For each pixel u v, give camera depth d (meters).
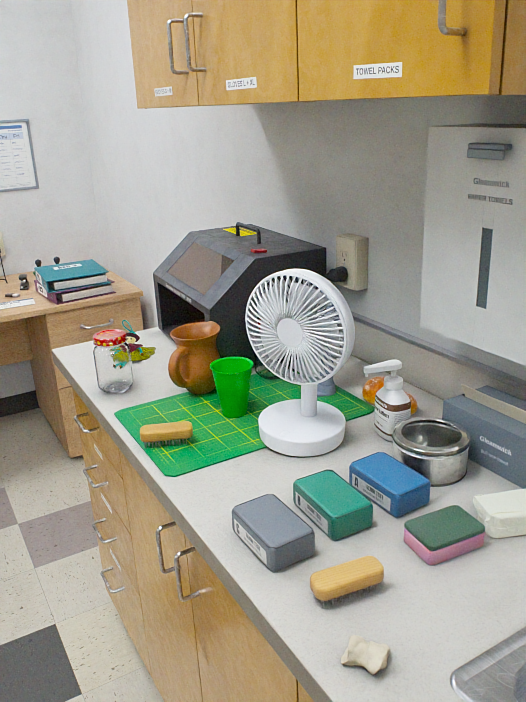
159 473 1.092
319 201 1.575
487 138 0.962
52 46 2.970
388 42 0.801
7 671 1.815
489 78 0.684
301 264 1.468
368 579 0.790
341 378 1.434
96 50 2.771
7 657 1.863
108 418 1.293
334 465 1.094
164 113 2.278
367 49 0.837
